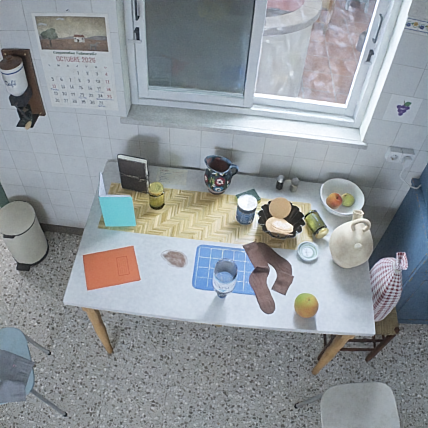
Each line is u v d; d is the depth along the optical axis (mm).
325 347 2271
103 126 2101
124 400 2217
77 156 2281
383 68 1774
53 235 2847
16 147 2265
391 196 2297
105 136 2152
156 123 2036
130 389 2259
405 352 2453
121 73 1852
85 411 2159
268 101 2071
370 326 1757
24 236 2466
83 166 2338
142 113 2064
